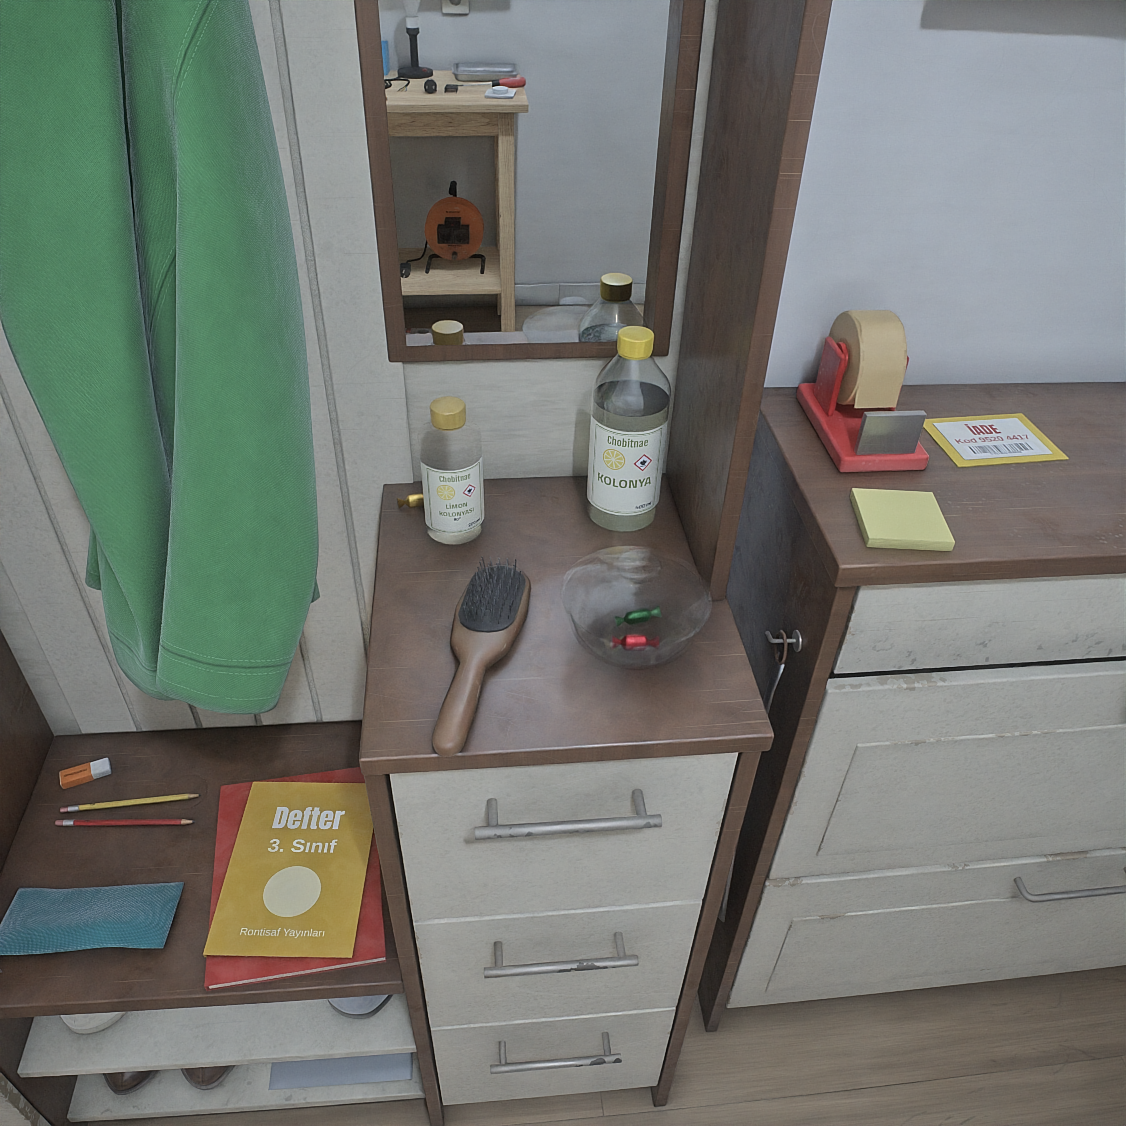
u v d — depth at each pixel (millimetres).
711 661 833
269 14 730
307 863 1093
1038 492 879
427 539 958
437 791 787
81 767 1193
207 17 605
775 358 1004
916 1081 1353
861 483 882
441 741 734
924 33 805
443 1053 1129
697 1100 1328
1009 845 1135
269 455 715
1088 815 1102
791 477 897
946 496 869
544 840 849
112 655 1158
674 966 1037
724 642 853
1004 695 940
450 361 950
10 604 1096
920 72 826
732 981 1299
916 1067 1369
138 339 666
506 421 1002
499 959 944
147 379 682
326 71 760
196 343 658
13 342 646
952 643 880
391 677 808
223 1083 1254
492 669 819
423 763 748
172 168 642
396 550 943
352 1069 1273
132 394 674
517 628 839
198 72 606
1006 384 1046
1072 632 888
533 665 824
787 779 995
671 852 883
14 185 603
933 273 957
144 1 592
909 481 887
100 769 1192
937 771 1008
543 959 996
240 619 746
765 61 650
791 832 1064
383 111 782
